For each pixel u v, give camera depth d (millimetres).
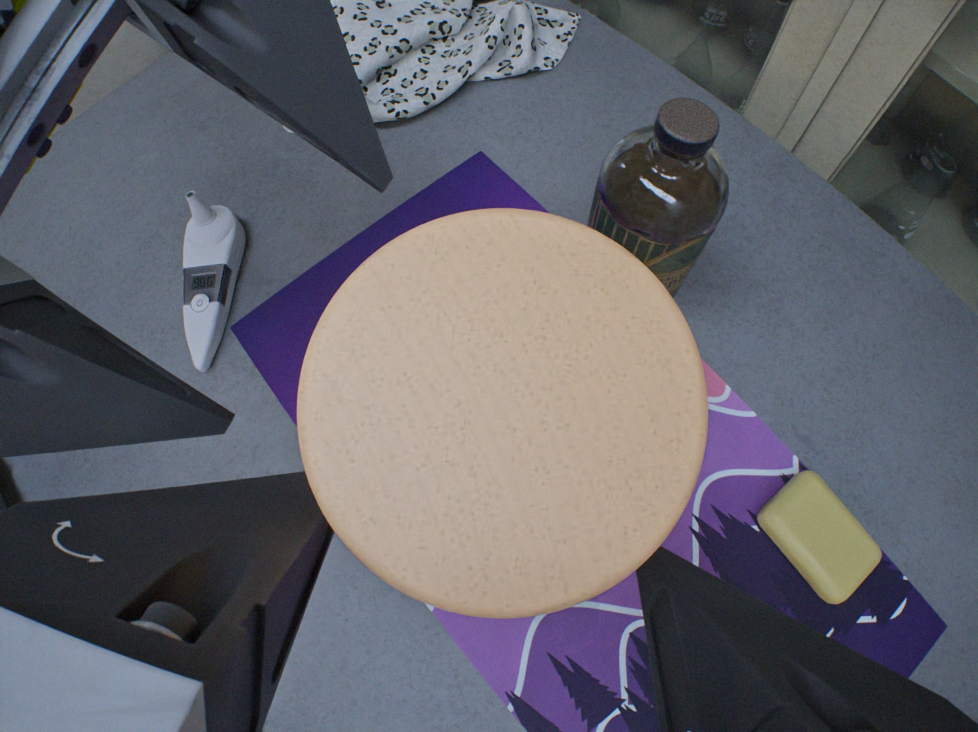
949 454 351
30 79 91
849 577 306
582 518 73
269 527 69
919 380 372
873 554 309
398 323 79
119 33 587
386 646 332
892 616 316
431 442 76
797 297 401
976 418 358
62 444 107
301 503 80
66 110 118
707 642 74
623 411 75
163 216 460
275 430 385
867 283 402
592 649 324
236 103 504
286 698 322
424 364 78
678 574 91
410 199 448
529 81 491
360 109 115
